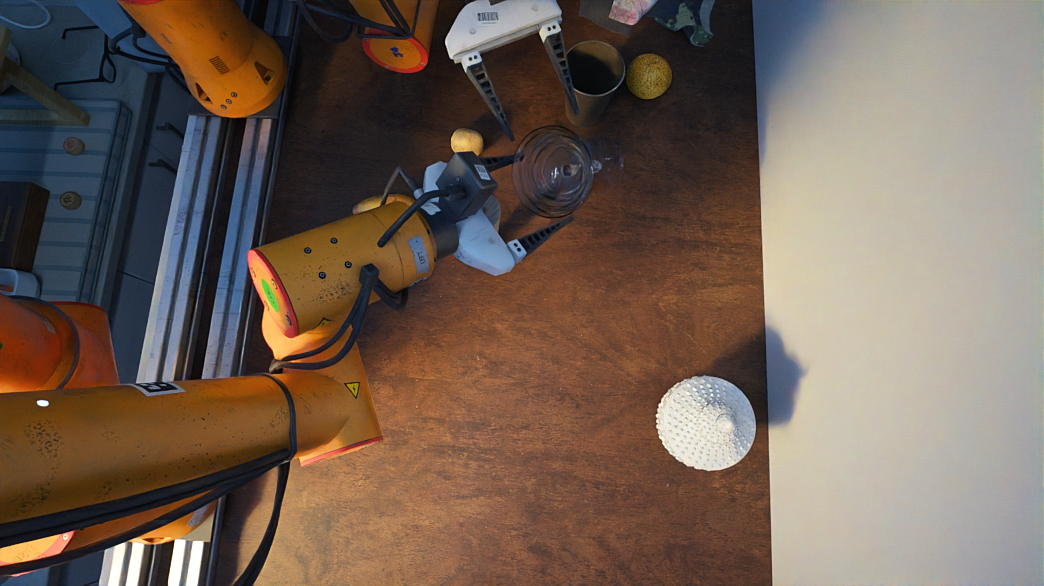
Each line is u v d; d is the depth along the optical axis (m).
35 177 1.068
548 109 0.845
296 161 0.827
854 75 0.587
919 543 0.454
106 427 0.299
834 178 0.617
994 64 0.404
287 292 0.401
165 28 0.628
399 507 0.727
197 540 0.674
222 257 0.756
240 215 0.769
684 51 0.866
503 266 0.525
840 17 0.620
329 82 0.855
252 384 0.411
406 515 0.725
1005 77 0.393
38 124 1.088
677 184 0.820
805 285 0.670
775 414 0.729
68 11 1.198
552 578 0.709
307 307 0.413
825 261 0.627
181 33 0.639
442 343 0.771
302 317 0.414
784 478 0.694
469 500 0.729
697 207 0.813
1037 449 0.353
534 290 0.787
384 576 0.709
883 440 0.508
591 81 0.821
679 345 0.771
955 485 0.420
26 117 1.071
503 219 0.809
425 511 0.726
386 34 0.609
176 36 0.642
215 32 0.664
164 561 0.713
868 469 0.528
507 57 0.863
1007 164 0.389
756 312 0.780
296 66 0.861
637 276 0.791
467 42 0.576
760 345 0.771
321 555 0.714
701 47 0.867
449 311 0.781
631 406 0.754
